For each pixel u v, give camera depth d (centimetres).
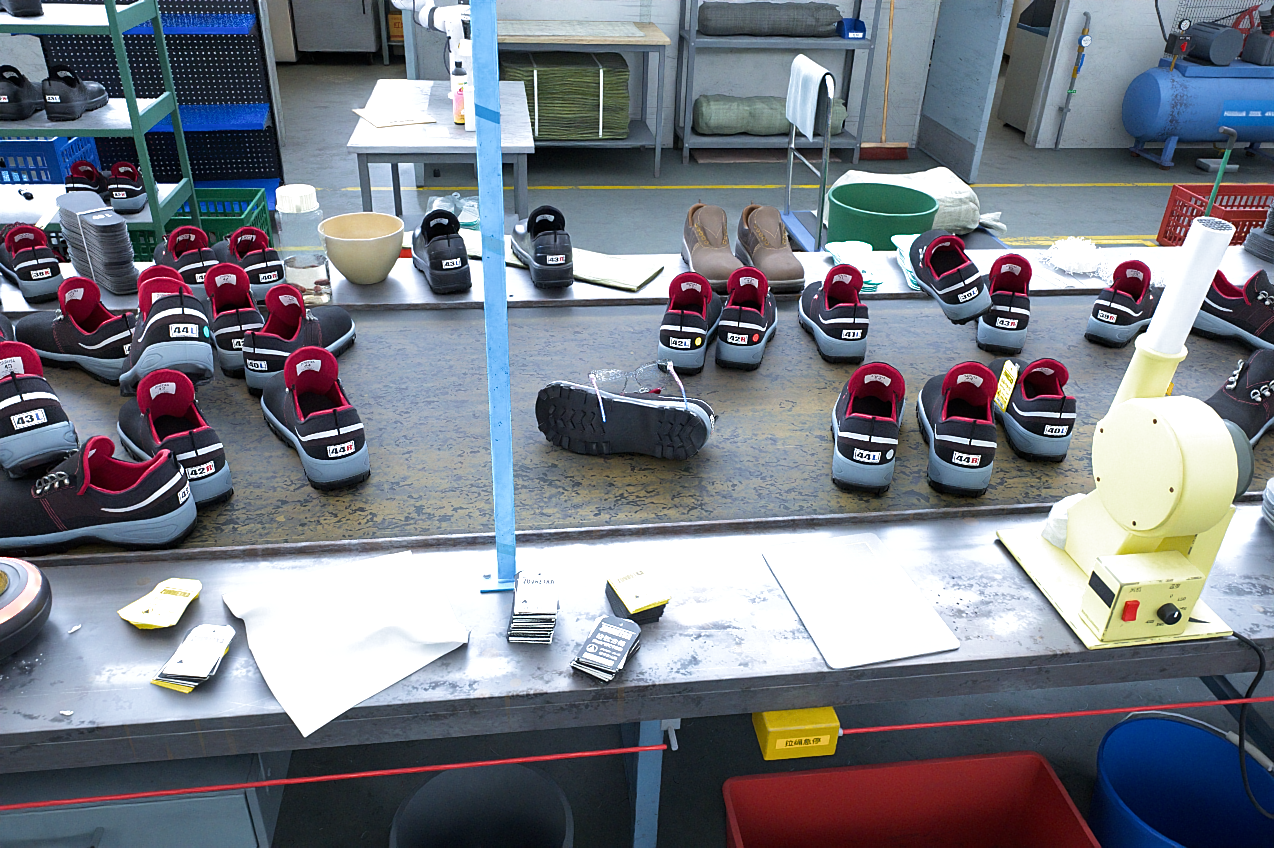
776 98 586.7
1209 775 173.6
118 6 318.5
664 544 135.2
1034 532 138.8
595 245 455.7
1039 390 170.5
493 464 117.6
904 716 208.6
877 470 144.3
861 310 180.8
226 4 440.6
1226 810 171.8
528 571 122.3
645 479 149.3
